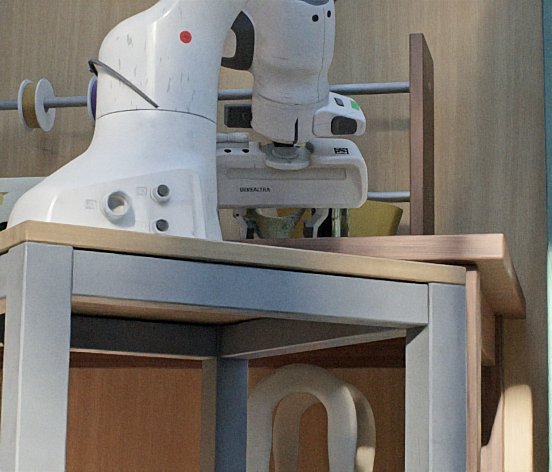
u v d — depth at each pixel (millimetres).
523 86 2133
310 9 1591
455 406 1188
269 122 1653
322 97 1651
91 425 2181
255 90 1659
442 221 2123
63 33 2306
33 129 2217
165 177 1251
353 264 1160
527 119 2123
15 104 2200
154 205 1244
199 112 1292
